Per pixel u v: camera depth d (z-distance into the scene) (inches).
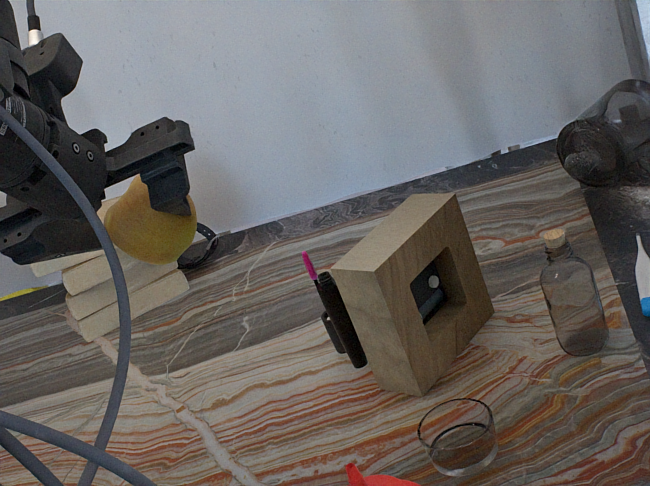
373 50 41.95
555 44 40.66
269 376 32.21
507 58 41.28
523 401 25.70
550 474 22.73
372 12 41.19
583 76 41.26
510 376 26.98
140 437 31.73
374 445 26.43
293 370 31.96
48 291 49.31
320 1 40.88
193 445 30.01
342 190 45.48
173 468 29.23
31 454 13.43
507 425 25.03
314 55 42.28
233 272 41.91
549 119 42.23
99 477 30.39
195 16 42.16
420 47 41.33
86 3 42.67
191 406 32.35
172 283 41.68
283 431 28.80
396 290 26.59
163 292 41.60
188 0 41.85
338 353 31.87
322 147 44.53
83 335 40.57
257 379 32.33
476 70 41.92
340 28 41.39
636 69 39.52
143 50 43.38
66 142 21.39
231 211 46.86
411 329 27.16
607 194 35.29
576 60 40.97
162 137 22.67
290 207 46.16
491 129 43.10
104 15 42.89
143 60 43.65
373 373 28.65
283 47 42.47
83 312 40.36
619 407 24.00
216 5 41.78
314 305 35.87
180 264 44.26
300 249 41.42
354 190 45.43
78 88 44.58
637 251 30.76
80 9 42.81
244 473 27.56
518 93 41.99
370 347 27.98
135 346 38.63
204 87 43.80
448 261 28.83
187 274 43.79
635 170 36.25
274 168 45.25
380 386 28.80
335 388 29.92
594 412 24.19
